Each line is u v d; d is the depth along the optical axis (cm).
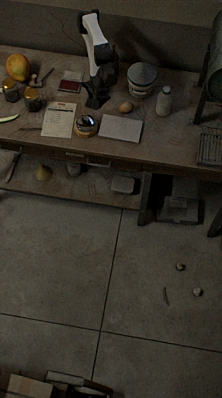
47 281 283.7
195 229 300.0
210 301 280.0
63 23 233.3
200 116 224.3
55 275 285.4
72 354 265.5
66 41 244.0
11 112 232.3
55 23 234.2
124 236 297.2
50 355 265.1
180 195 310.4
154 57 243.6
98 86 207.2
